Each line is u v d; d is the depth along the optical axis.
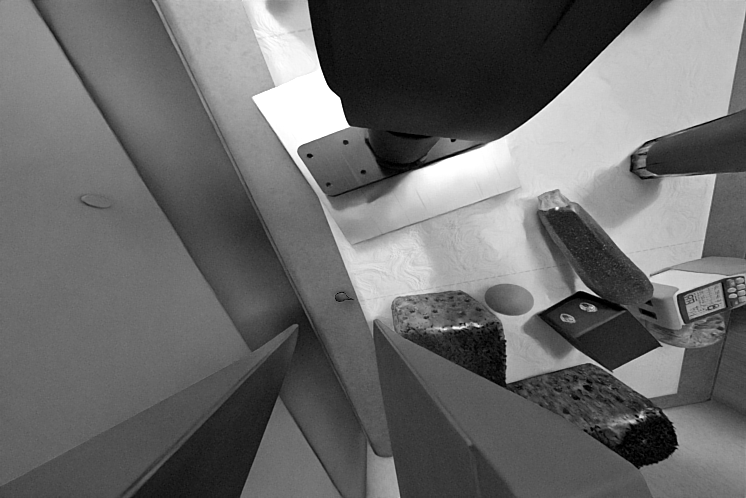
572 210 0.162
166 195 0.135
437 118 0.056
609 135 0.178
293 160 0.172
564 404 0.214
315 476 0.178
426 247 0.200
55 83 0.091
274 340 0.062
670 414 0.310
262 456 0.134
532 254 0.207
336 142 0.152
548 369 0.254
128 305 0.092
